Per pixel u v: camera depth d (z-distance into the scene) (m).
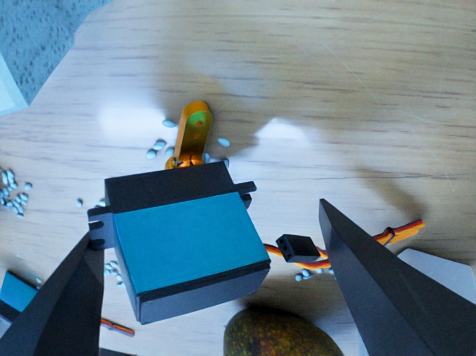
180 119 0.133
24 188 0.161
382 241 0.153
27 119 0.132
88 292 0.104
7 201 0.170
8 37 0.060
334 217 0.121
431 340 0.075
